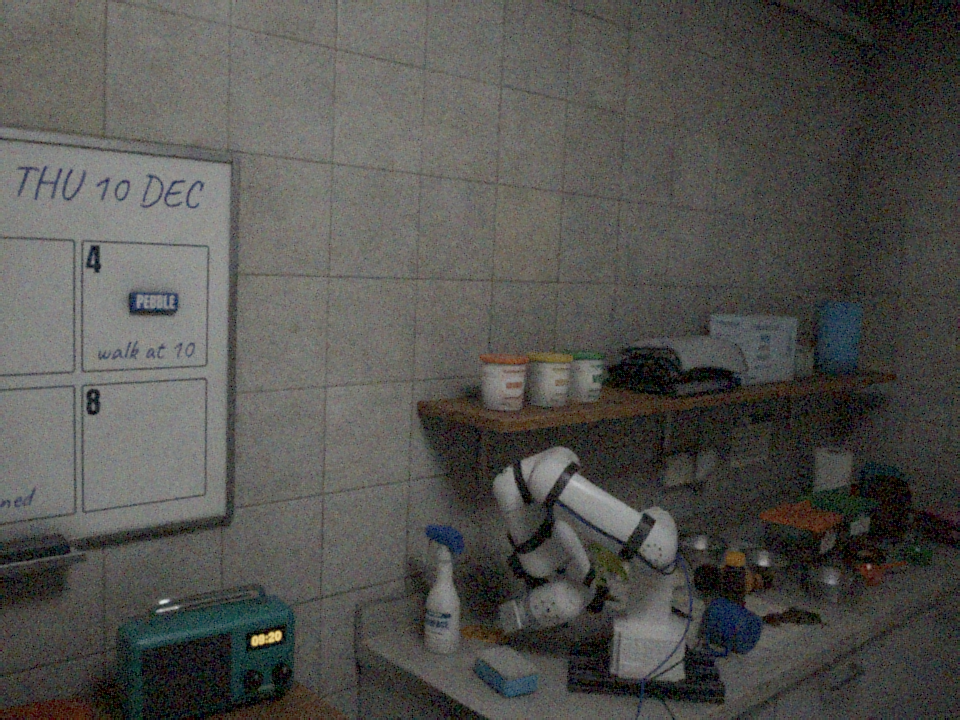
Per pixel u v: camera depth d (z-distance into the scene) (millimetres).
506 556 1990
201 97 1408
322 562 1659
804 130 2662
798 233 2699
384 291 1689
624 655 1534
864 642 1953
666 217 2249
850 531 2485
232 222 1448
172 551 1457
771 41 2491
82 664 1374
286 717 1343
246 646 1335
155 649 1248
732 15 2352
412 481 1785
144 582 1430
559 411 1720
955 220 2717
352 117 1600
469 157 1794
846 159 2859
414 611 1798
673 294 2303
